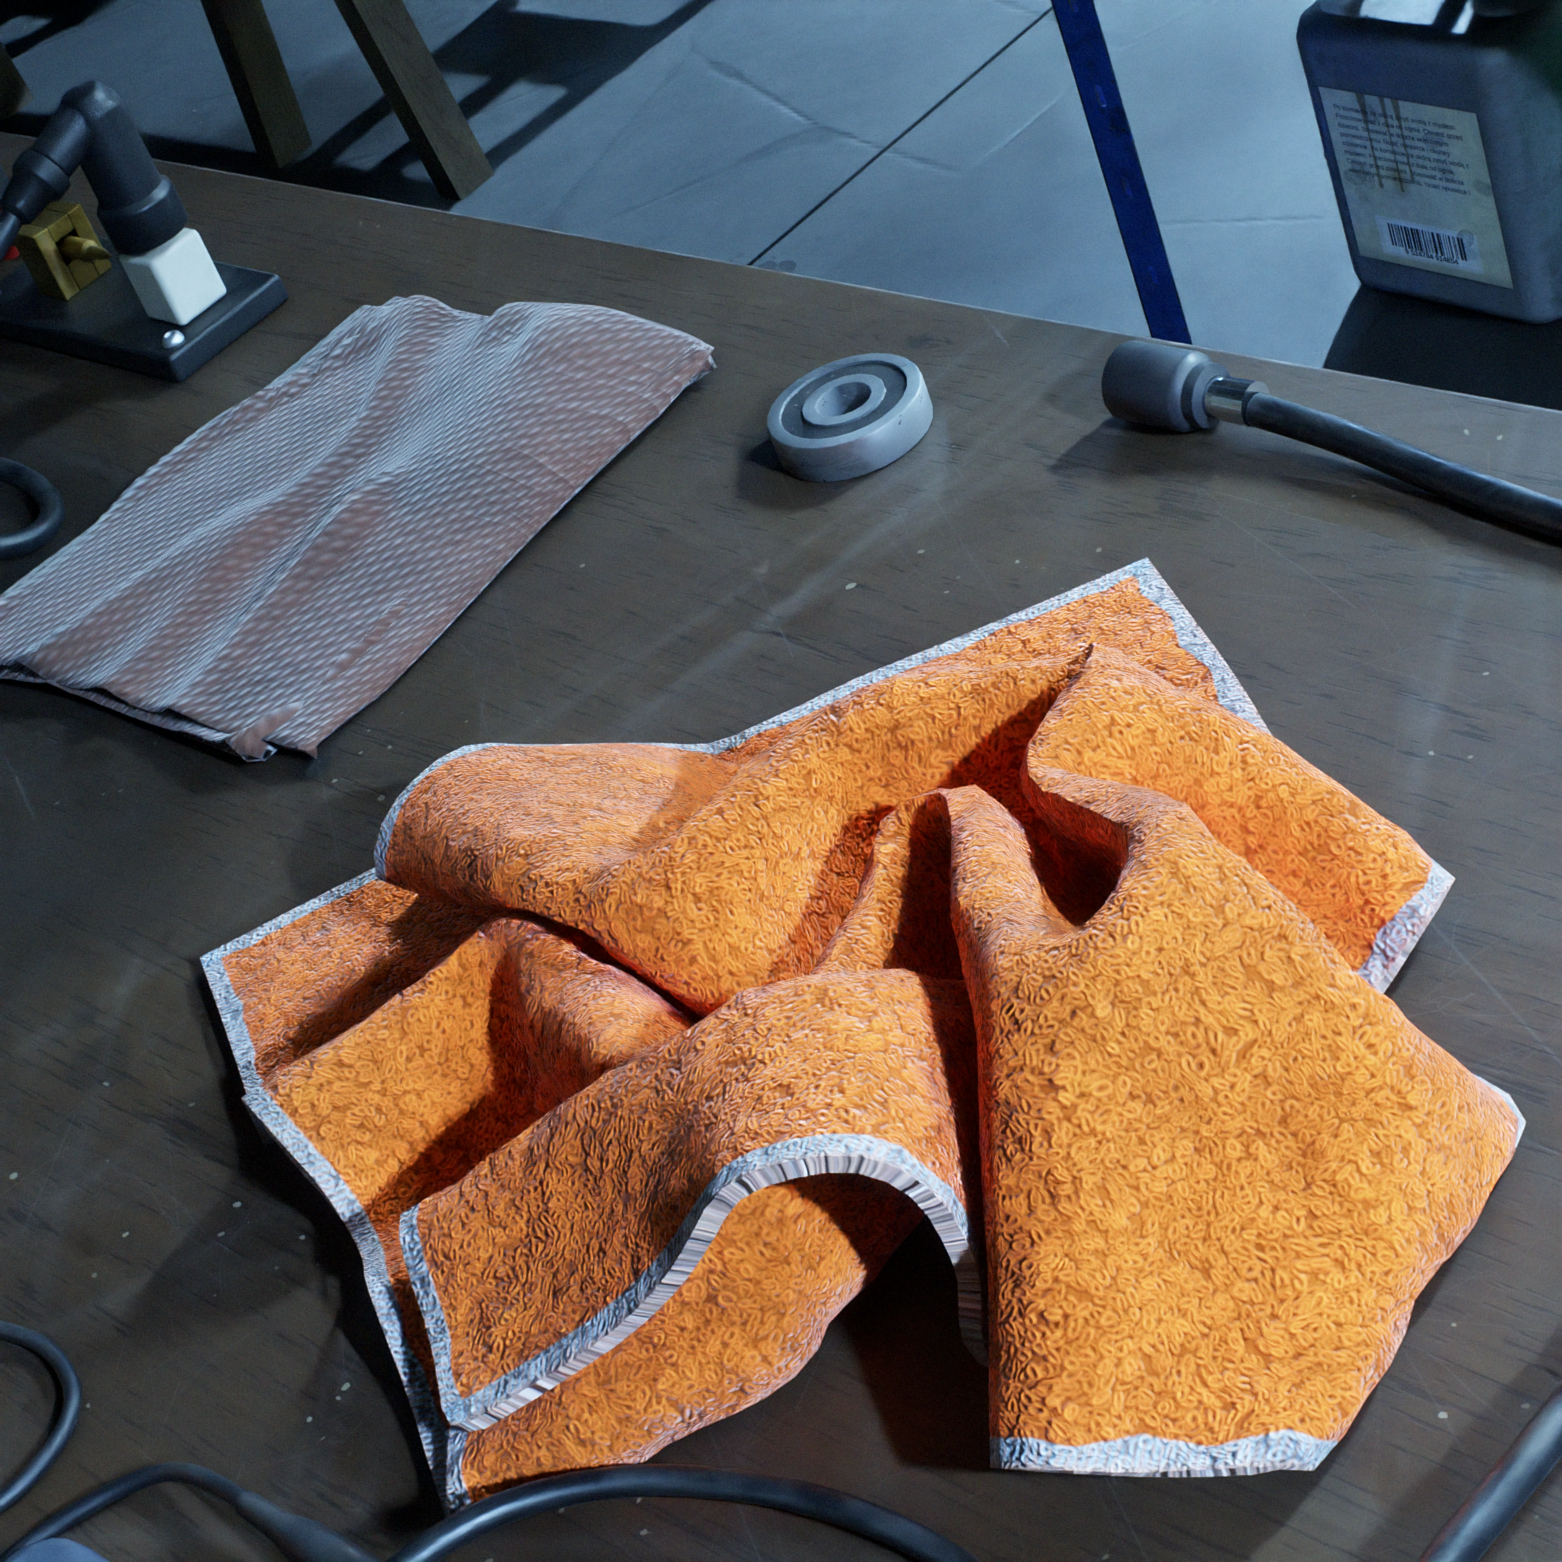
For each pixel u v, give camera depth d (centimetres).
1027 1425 51.4
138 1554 59.2
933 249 269.9
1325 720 66.6
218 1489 58.5
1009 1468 51.4
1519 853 61.6
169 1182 67.3
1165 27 287.7
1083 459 77.3
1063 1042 52.5
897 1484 54.5
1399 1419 52.2
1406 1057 53.4
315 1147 63.1
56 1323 65.0
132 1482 60.2
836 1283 56.5
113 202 95.2
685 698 75.0
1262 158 263.5
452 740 76.8
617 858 62.7
